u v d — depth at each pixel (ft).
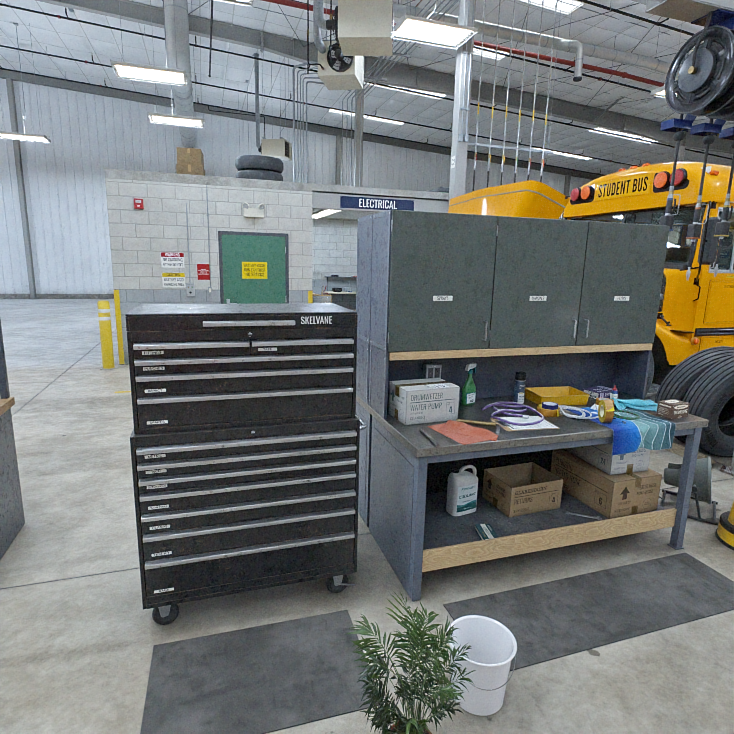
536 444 8.746
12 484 10.262
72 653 7.383
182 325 7.085
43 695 6.670
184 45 37.739
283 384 7.701
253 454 7.640
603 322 10.554
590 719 6.512
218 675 7.035
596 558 10.109
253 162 34.180
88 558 9.699
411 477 8.450
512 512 10.228
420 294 9.145
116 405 19.612
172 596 7.740
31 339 34.119
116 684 6.868
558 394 11.446
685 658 7.570
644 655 7.609
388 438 9.495
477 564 9.810
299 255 28.676
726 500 12.790
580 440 9.163
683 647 7.789
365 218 10.060
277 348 7.561
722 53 10.570
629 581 9.365
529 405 10.673
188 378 7.153
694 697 6.885
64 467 13.804
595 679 7.145
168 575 7.647
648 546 10.590
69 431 16.613
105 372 25.069
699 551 10.449
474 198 20.177
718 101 11.116
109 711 6.460
